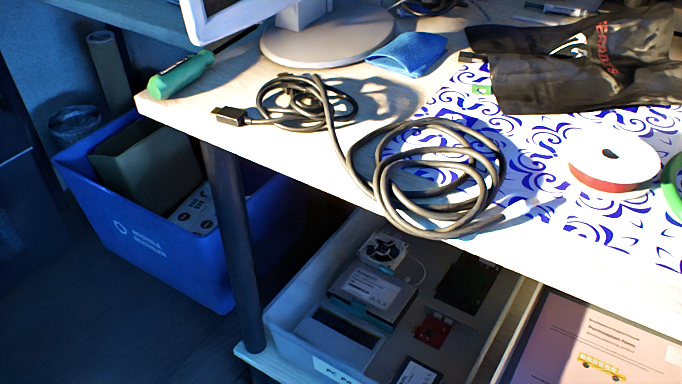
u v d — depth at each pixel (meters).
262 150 0.586
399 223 0.497
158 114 0.658
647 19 0.692
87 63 1.604
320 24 0.766
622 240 0.477
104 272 1.434
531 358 0.853
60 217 1.439
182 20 0.822
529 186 0.532
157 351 1.257
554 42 0.737
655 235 0.481
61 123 1.419
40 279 1.419
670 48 0.738
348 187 0.544
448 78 0.687
